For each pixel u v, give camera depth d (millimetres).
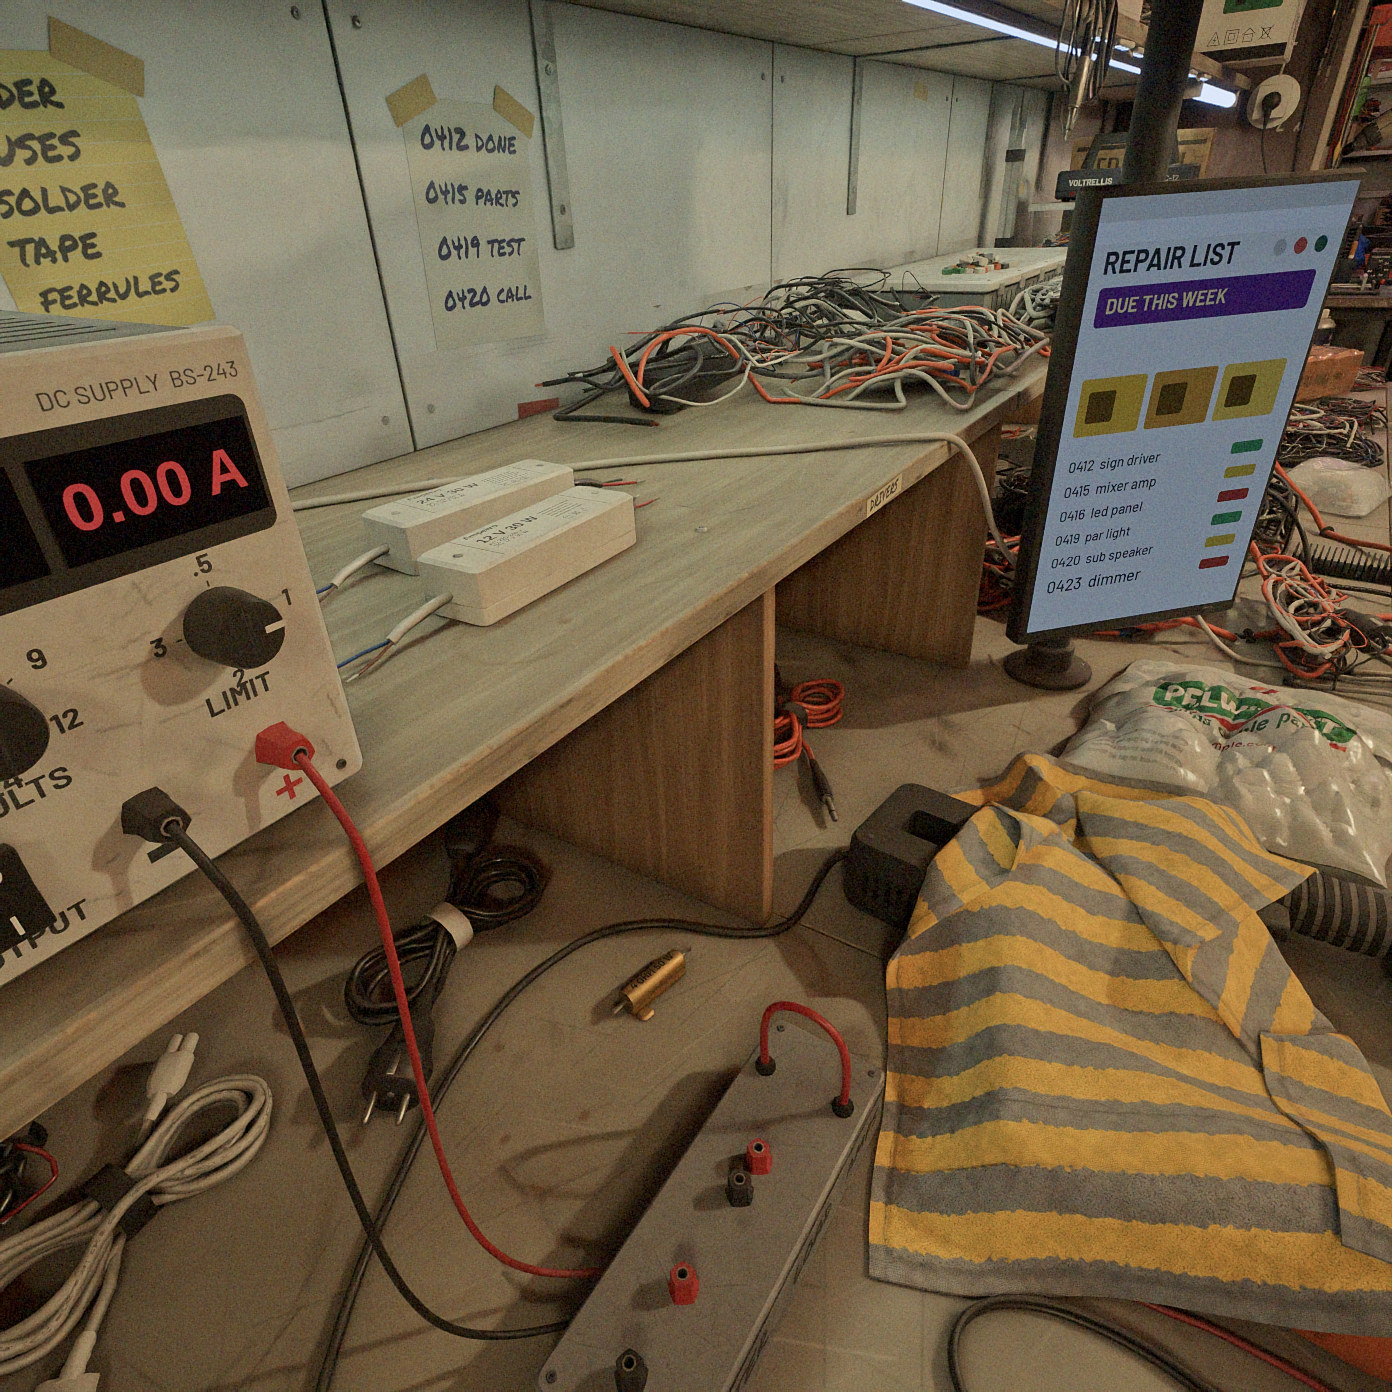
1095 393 705
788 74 1031
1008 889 577
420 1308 366
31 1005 231
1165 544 797
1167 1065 503
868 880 637
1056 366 696
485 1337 398
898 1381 405
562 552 455
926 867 604
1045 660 940
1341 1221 402
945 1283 437
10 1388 420
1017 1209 446
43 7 461
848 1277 443
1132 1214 426
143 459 224
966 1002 549
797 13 835
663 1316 395
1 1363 418
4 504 202
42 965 243
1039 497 744
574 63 759
